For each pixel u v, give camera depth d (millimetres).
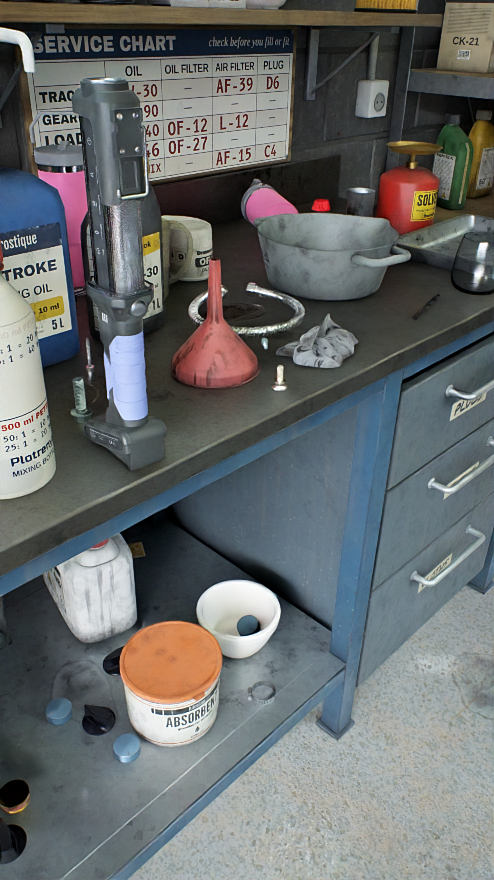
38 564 676
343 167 1796
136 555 1590
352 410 1181
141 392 687
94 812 1085
